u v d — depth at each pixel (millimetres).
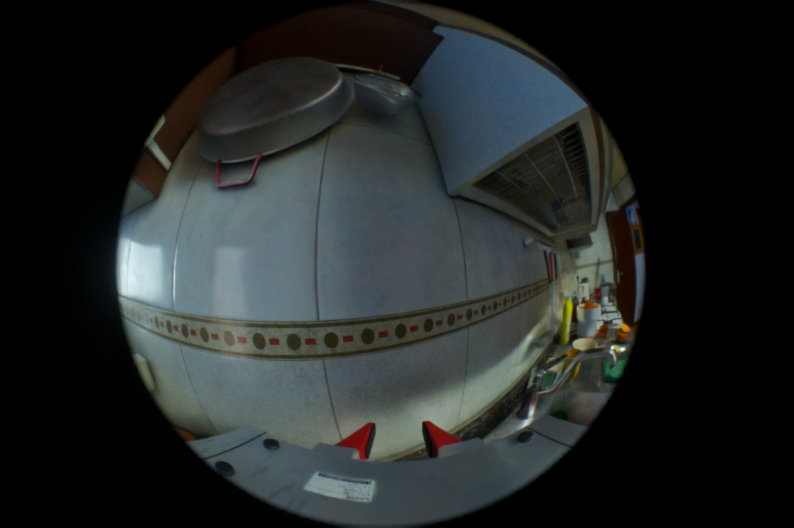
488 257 310
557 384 149
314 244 197
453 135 242
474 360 262
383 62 243
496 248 328
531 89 62
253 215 172
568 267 864
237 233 161
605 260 822
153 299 76
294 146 202
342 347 189
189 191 125
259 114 122
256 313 159
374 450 167
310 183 205
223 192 155
